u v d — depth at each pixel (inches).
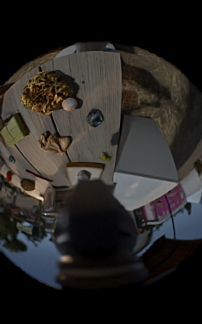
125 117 26.93
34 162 8.07
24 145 5.81
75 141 7.17
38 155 7.41
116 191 21.19
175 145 47.91
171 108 22.59
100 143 7.85
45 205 11.71
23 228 53.82
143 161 13.98
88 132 6.64
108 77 2.90
